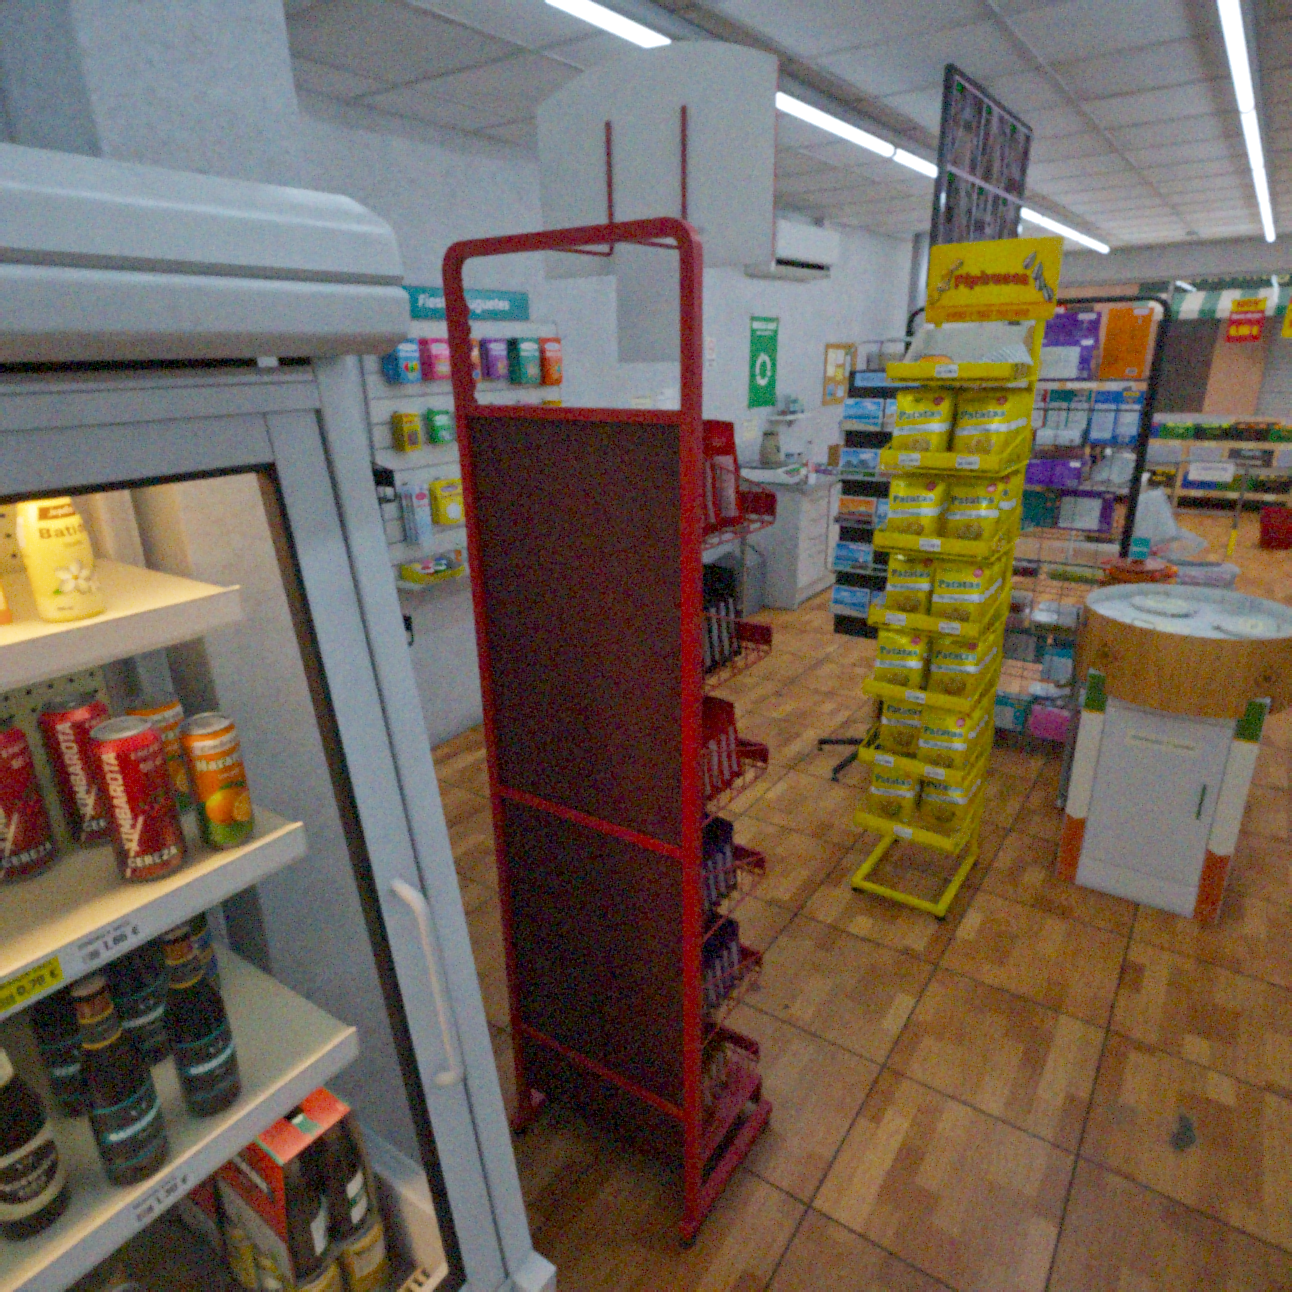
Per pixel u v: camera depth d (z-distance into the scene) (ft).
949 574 8.059
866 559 10.903
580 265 5.087
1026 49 8.897
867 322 24.055
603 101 4.704
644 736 4.831
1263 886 9.450
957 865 9.908
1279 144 13.965
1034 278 7.766
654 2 7.480
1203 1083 6.997
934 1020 7.669
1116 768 8.935
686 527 4.222
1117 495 32.171
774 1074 7.136
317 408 2.515
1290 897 9.262
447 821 11.049
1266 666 7.961
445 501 12.018
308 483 2.518
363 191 10.511
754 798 11.447
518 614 5.126
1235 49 8.216
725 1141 6.551
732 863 5.673
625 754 4.956
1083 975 8.179
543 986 6.067
